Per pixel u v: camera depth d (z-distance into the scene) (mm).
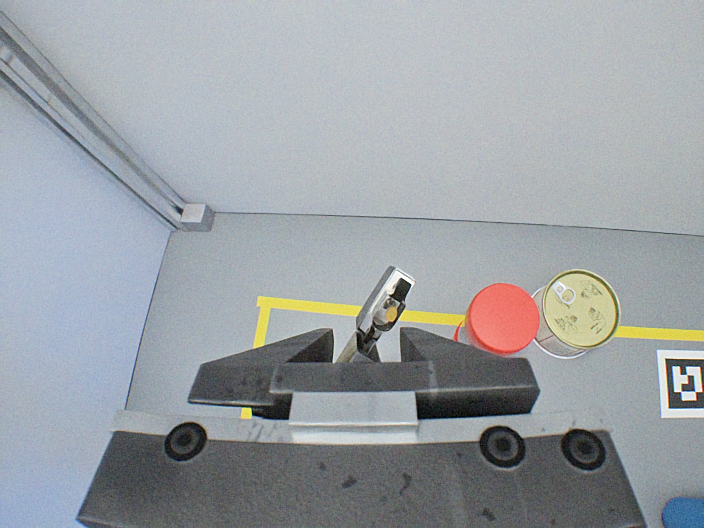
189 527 52
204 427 68
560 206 496
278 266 578
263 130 418
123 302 521
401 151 430
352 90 350
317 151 447
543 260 529
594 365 465
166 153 476
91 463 445
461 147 410
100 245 471
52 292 395
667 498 386
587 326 428
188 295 579
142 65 331
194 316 564
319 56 314
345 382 70
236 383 76
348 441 65
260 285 570
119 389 511
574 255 525
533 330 341
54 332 398
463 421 67
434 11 261
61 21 276
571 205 489
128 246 527
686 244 506
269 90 358
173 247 617
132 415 70
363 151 438
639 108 312
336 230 589
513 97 331
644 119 323
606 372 459
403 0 256
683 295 479
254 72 337
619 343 470
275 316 548
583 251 526
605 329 423
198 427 67
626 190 437
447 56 300
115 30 290
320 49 307
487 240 551
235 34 297
